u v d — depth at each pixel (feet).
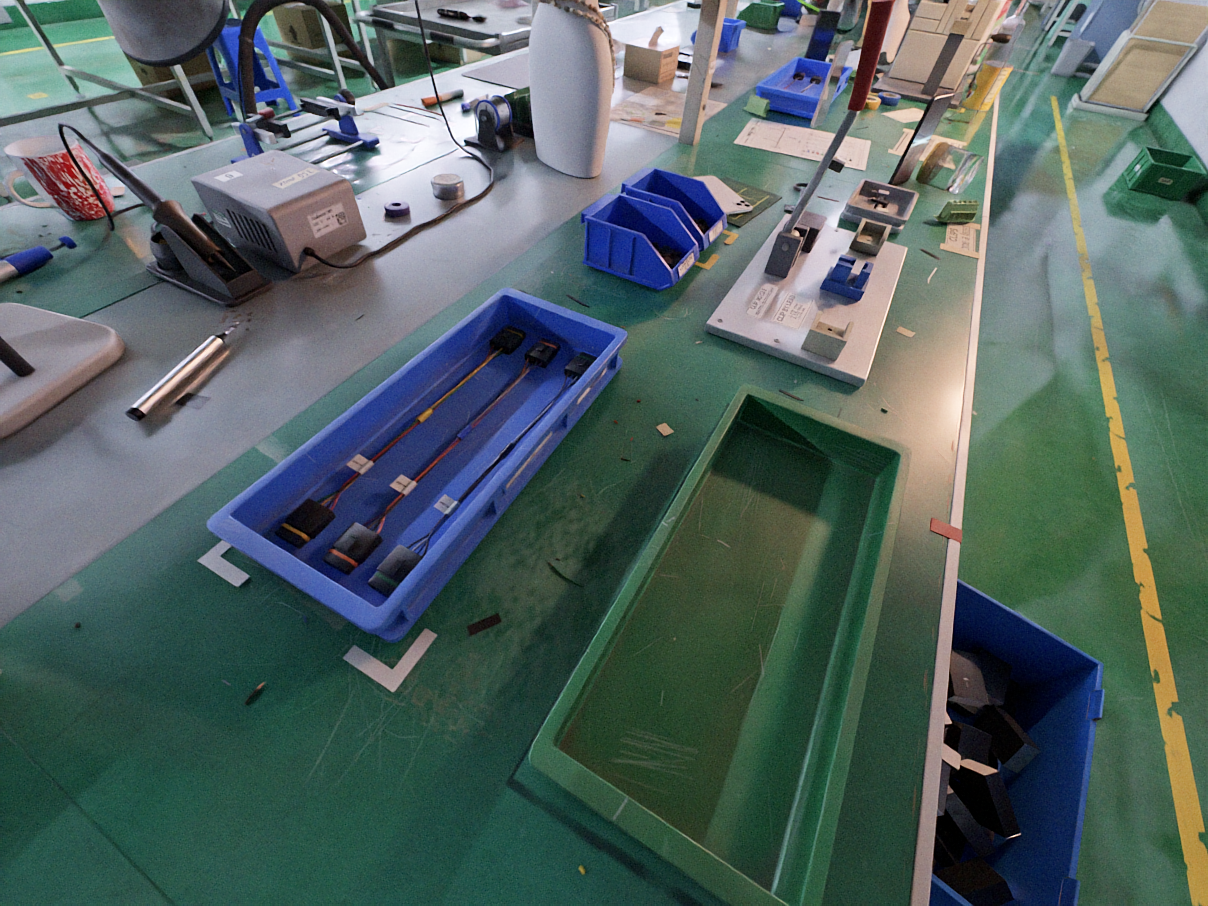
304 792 1.043
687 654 1.247
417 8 2.837
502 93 4.143
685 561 1.414
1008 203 9.964
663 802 1.047
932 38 4.750
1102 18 16.825
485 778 1.077
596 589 1.372
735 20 5.567
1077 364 6.610
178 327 1.984
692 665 1.230
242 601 1.293
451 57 13.997
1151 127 13.919
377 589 1.279
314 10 12.701
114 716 1.111
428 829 1.016
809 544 1.474
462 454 1.616
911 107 4.591
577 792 0.934
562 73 2.752
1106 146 12.717
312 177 2.227
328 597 1.146
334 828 1.008
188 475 1.537
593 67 2.663
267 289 2.157
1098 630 4.197
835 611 1.344
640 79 4.654
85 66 12.030
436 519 1.454
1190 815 3.372
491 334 2.015
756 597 1.356
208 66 11.346
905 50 4.895
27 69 11.646
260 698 1.151
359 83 12.430
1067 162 11.754
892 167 3.576
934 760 1.149
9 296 2.042
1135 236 9.312
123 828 0.989
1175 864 3.195
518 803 1.052
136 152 9.099
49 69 11.737
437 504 1.447
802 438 1.699
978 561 4.563
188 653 1.204
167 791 1.030
